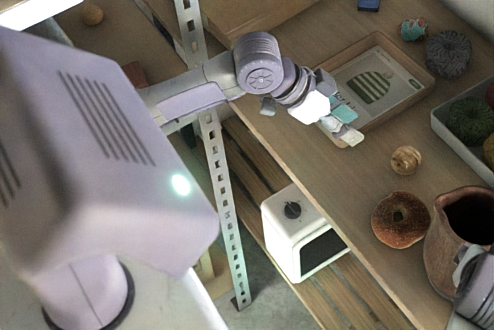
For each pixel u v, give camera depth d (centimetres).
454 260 96.3
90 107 51.6
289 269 185.2
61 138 46.1
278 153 140.0
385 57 151.3
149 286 65.8
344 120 127.3
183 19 124.7
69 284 59.3
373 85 147.1
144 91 115.8
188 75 113.8
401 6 161.0
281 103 117.7
